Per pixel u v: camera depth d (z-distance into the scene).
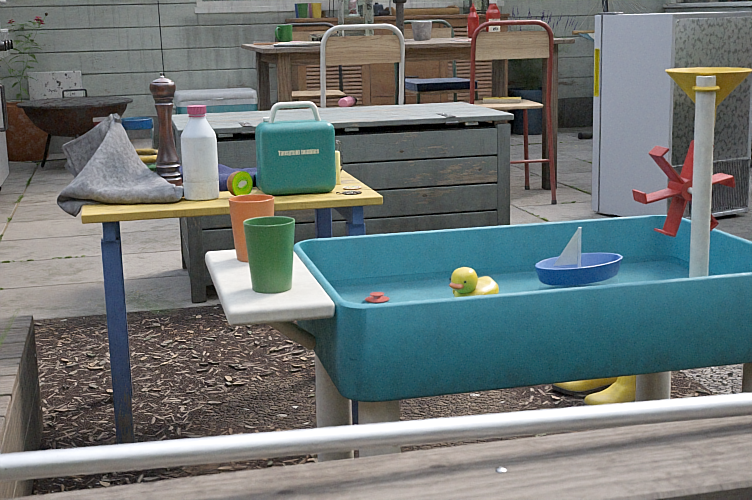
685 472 0.980
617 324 1.577
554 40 5.298
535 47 4.928
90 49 7.407
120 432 2.252
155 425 2.451
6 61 7.298
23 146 7.059
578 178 5.831
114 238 2.157
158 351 2.994
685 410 1.055
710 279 1.598
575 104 8.305
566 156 6.704
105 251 2.170
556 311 1.550
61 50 7.365
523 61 8.136
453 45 5.186
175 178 2.357
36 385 2.373
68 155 2.340
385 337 1.498
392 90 7.491
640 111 4.490
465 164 3.601
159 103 2.324
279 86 5.073
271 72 7.720
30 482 2.097
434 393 1.532
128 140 2.344
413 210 3.592
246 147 3.423
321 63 4.759
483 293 1.769
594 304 1.562
